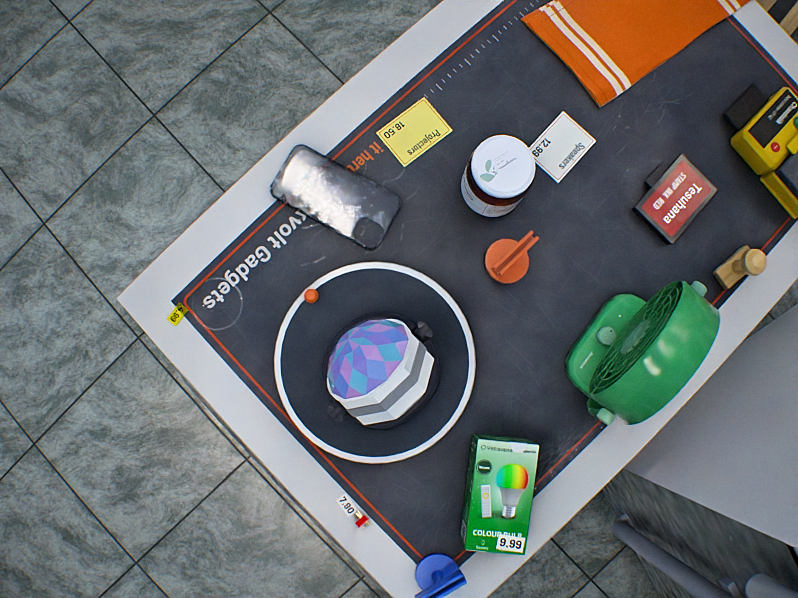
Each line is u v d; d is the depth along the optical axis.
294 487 0.883
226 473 1.497
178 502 1.493
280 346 0.866
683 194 0.888
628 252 0.900
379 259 0.900
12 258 1.527
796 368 1.105
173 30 1.559
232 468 1.498
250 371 0.891
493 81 0.914
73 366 1.512
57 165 1.540
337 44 1.555
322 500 0.882
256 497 1.494
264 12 1.561
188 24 1.560
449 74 0.915
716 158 0.907
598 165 0.907
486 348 0.892
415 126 0.909
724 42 0.918
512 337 0.893
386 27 1.557
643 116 0.911
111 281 1.523
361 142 0.909
